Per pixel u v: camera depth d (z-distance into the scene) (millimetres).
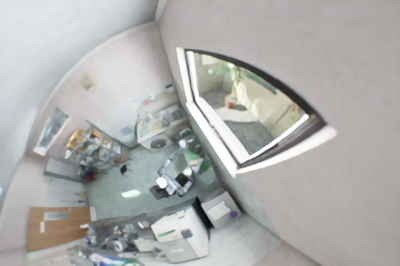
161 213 966
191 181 1198
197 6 147
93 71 602
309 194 100
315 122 113
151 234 616
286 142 236
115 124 1556
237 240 420
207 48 294
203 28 223
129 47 728
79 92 598
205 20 184
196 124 1435
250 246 277
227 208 925
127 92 1270
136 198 1614
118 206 1372
